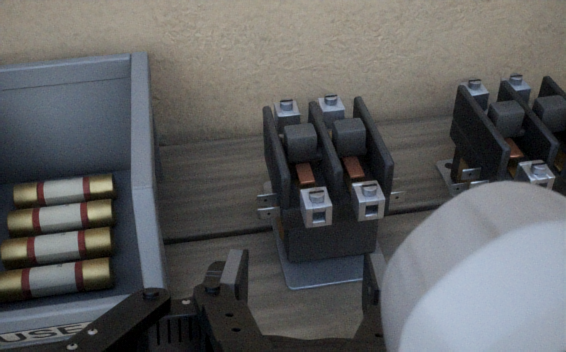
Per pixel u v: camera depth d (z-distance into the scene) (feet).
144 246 0.842
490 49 1.377
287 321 0.977
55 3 1.164
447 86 1.418
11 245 1.028
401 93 1.409
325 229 1.019
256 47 1.284
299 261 1.056
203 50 1.269
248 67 1.308
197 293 0.677
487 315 0.180
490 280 0.183
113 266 1.050
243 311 0.600
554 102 1.040
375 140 0.991
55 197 1.137
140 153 0.892
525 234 0.184
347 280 1.029
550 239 0.182
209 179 1.235
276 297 1.012
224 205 1.178
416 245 0.224
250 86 1.336
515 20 1.344
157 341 0.662
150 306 0.644
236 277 0.730
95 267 0.990
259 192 1.203
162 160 1.282
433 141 1.313
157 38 1.237
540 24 1.360
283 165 0.945
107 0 1.176
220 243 1.104
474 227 0.201
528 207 0.199
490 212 0.204
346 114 1.419
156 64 1.270
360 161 1.056
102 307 0.840
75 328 0.894
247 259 0.818
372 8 1.273
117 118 1.167
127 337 0.594
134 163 0.875
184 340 0.672
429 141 1.314
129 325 0.604
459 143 1.126
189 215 1.159
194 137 1.390
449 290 0.188
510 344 0.177
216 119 1.372
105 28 1.208
